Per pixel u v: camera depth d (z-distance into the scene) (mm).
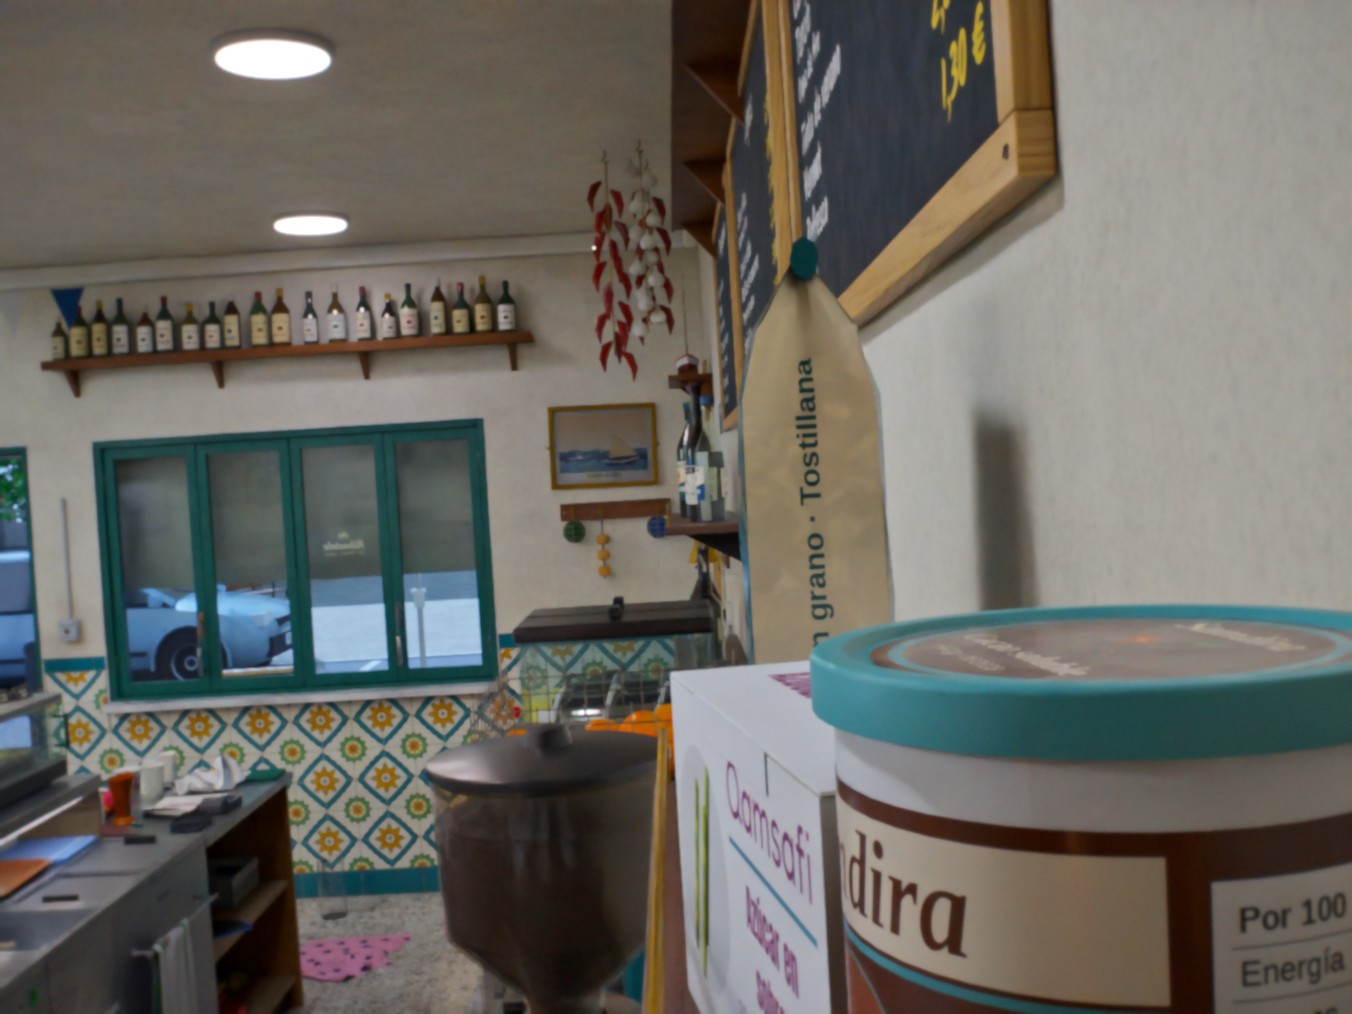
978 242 744
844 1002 301
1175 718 187
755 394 682
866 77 1029
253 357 5939
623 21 3229
